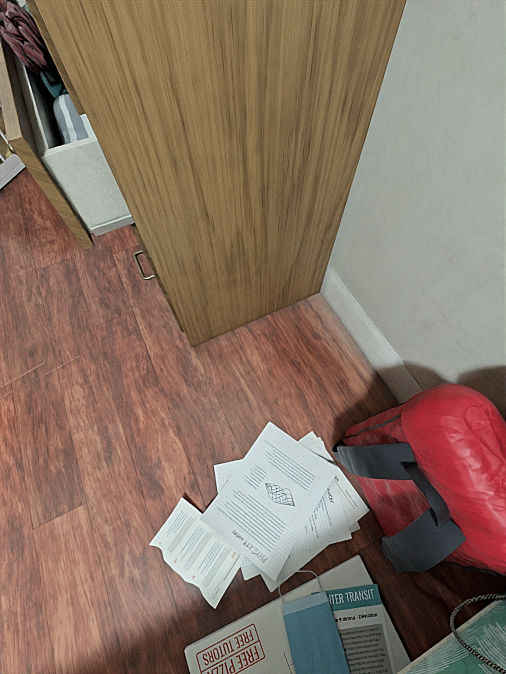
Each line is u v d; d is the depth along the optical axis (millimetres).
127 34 310
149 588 662
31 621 638
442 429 425
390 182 573
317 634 606
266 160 507
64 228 1142
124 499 740
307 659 589
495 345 510
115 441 800
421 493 504
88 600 653
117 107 357
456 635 412
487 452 403
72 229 473
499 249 441
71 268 1057
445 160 460
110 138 380
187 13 318
